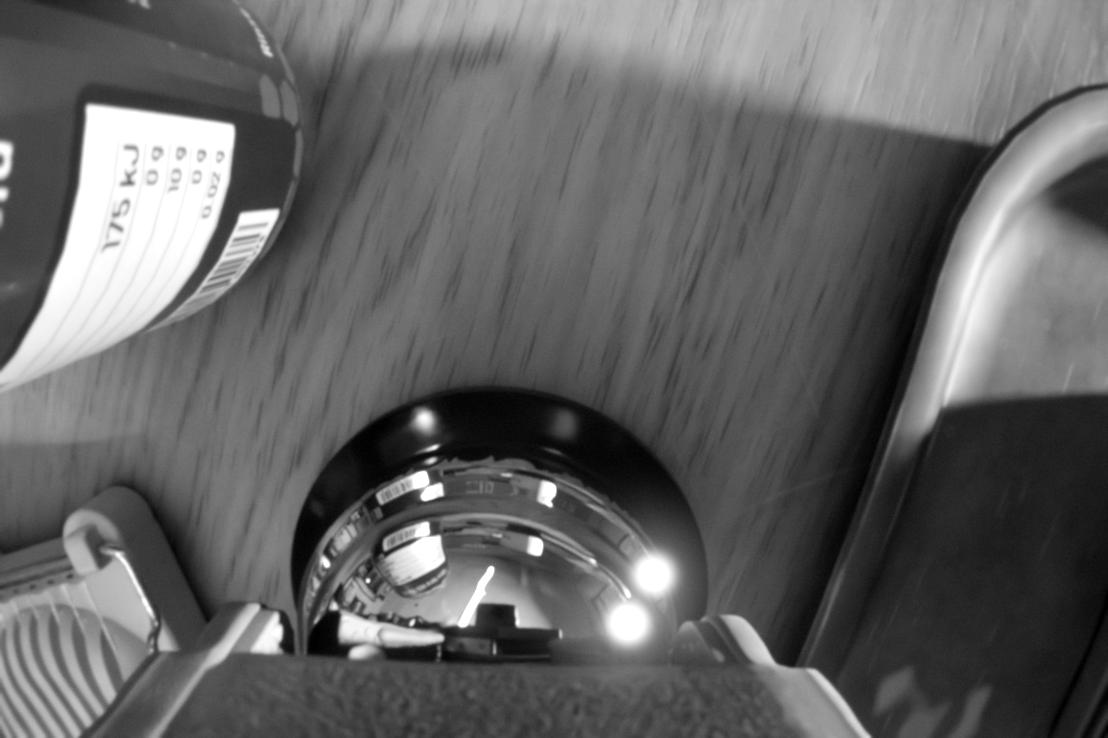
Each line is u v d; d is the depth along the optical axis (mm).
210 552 167
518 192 147
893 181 143
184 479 163
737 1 137
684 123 143
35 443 163
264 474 162
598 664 120
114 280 84
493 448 144
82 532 145
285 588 168
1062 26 133
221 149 100
